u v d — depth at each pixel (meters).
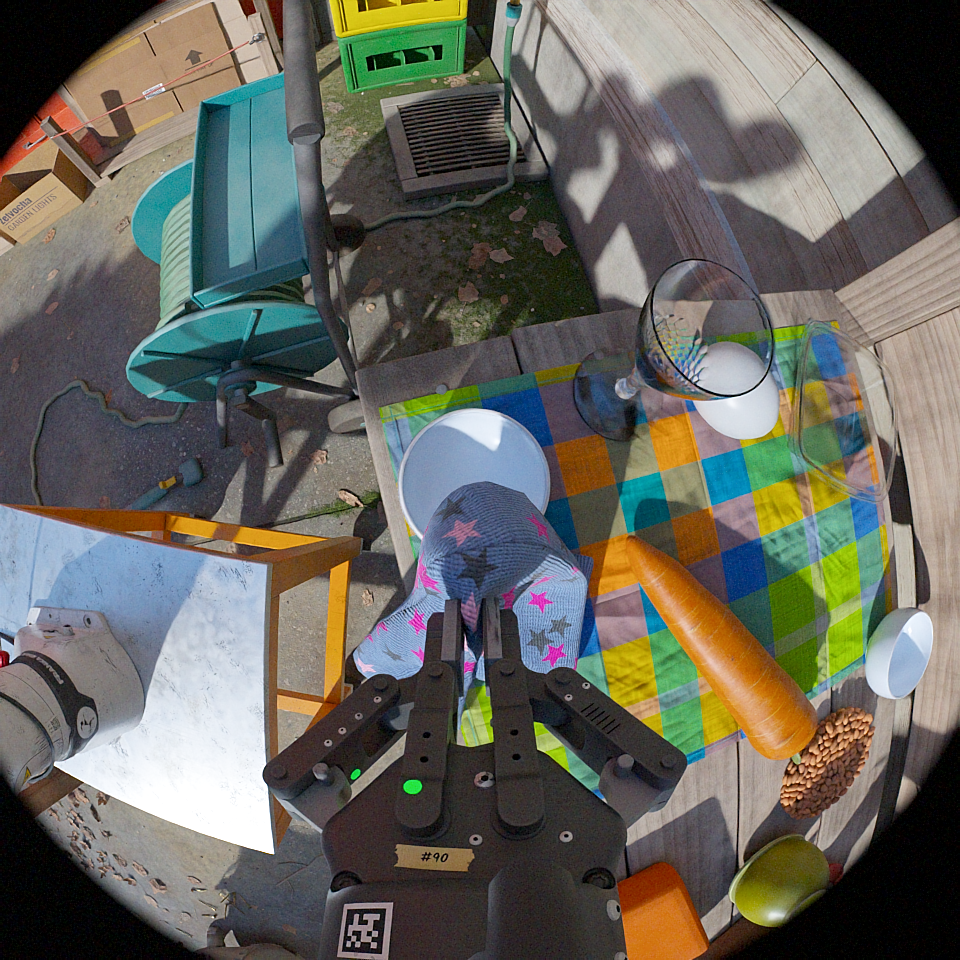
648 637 0.333
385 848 0.099
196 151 0.505
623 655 0.331
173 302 0.666
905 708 0.401
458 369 0.346
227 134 0.542
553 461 0.341
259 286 0.522
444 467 0.326
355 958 0.057
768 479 0.348
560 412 0.345
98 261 1.194
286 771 0.119
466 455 0.328
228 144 0.540
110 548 0.465
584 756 0.142
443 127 1.229
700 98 0.554
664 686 0.330
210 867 1.030
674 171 0.687
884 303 0.309
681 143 0.641
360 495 1.168
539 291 1.235
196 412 1.167
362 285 1.216
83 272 1.188
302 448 1.172
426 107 1.236
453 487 0.326
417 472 0.319
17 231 1.103
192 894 1.006
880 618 0.343
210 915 0.998
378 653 0.273
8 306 1.164
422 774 0.117
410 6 0.942
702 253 0.707
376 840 0.102
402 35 1.061
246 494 1.155
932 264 0.234
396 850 0.099
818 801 0.309
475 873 0.092
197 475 1.123
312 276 0.509
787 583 0.341
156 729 0.447
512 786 0.109
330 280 1.214
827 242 0.446
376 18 0.965
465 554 0.196
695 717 0.328
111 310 1.181
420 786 0.111
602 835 0.098
